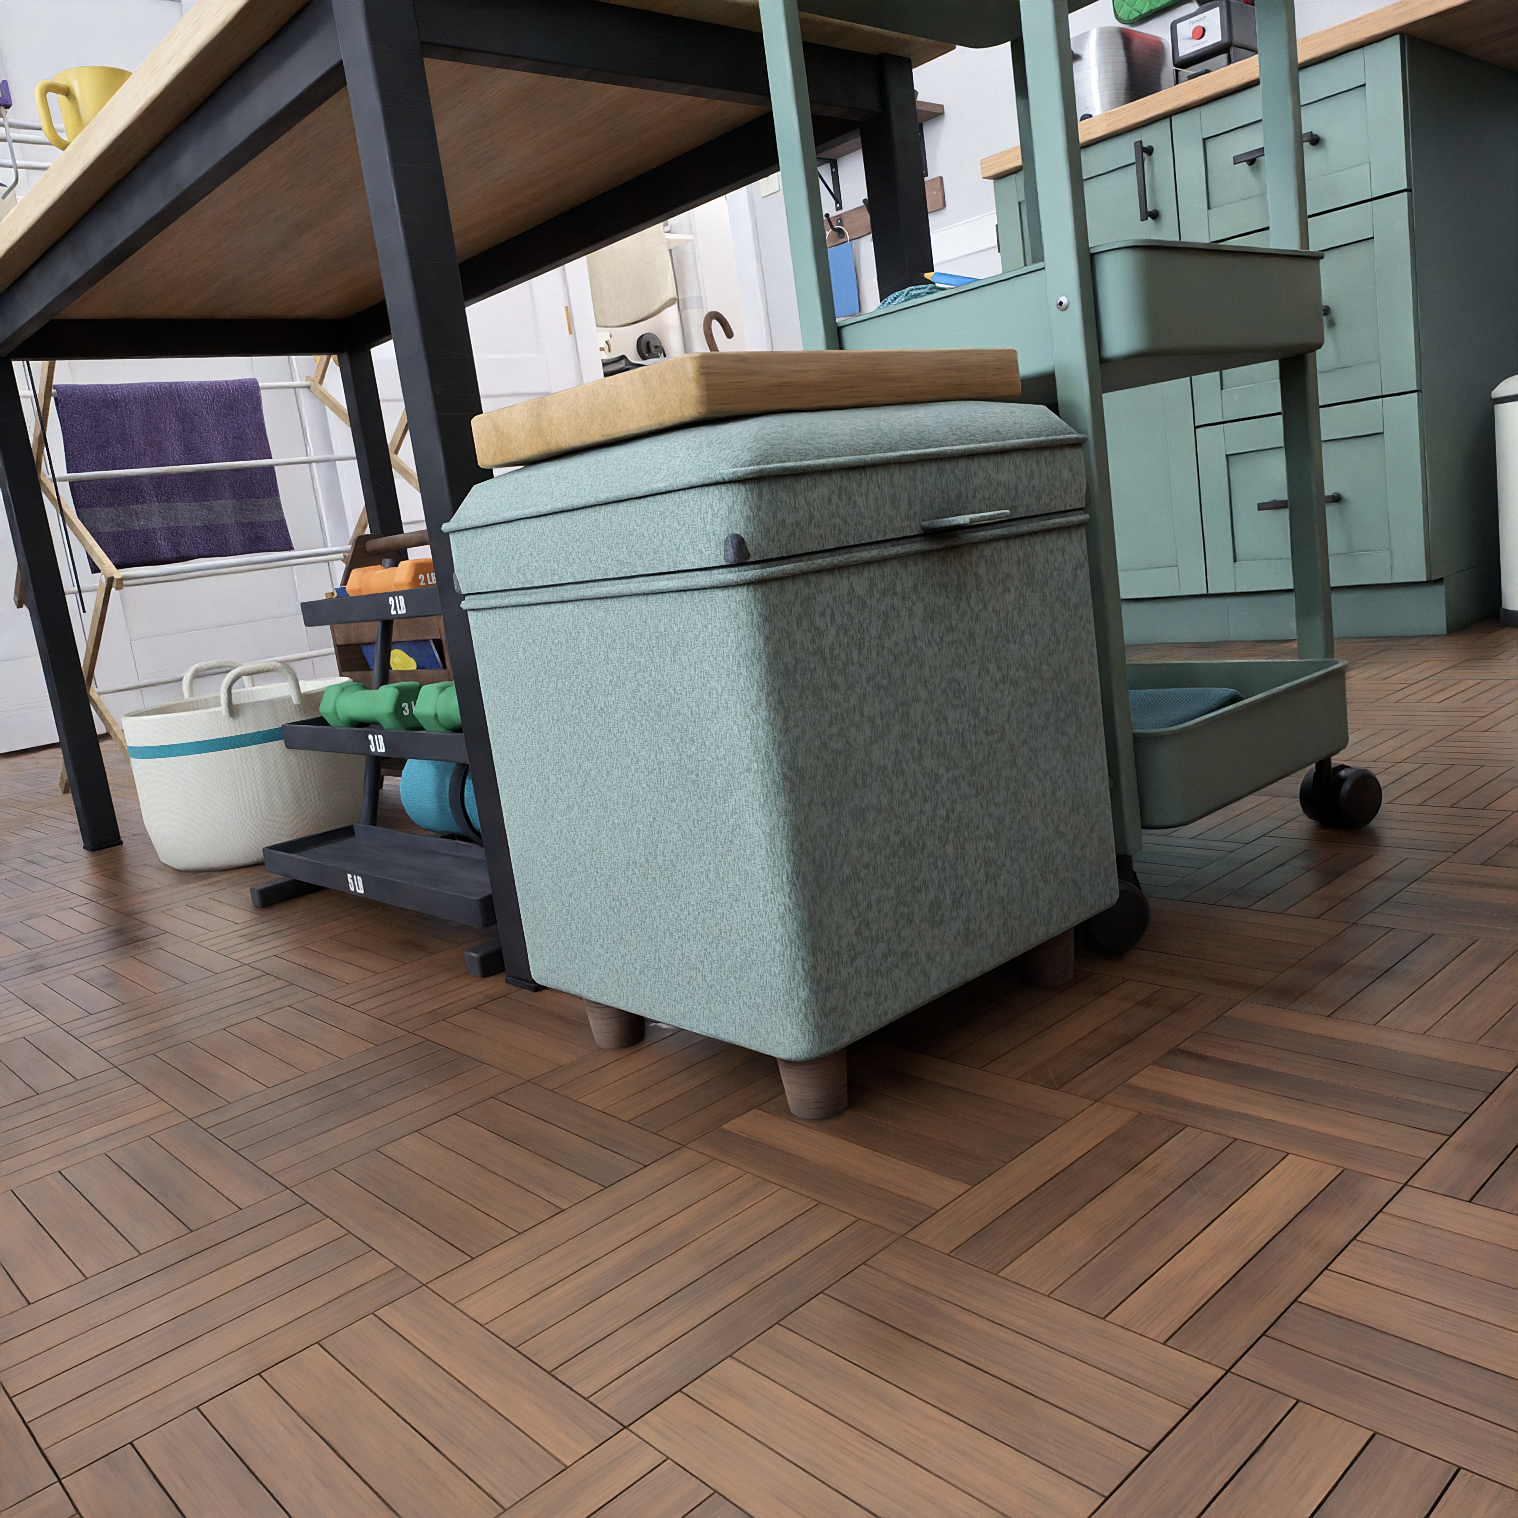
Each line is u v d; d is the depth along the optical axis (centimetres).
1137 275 80.8
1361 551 203.3
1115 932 86.0
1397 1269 49.9
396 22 85.6
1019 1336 49.1
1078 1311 50.1
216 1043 94.2
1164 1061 70.2
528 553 71.8
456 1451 47.1
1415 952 80.2
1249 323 89.9
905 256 119.5
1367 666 183.8
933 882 70.2
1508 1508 38.2
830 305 96.8
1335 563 205.9
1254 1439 42.3
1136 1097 66.6
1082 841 79.4
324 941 117.2
